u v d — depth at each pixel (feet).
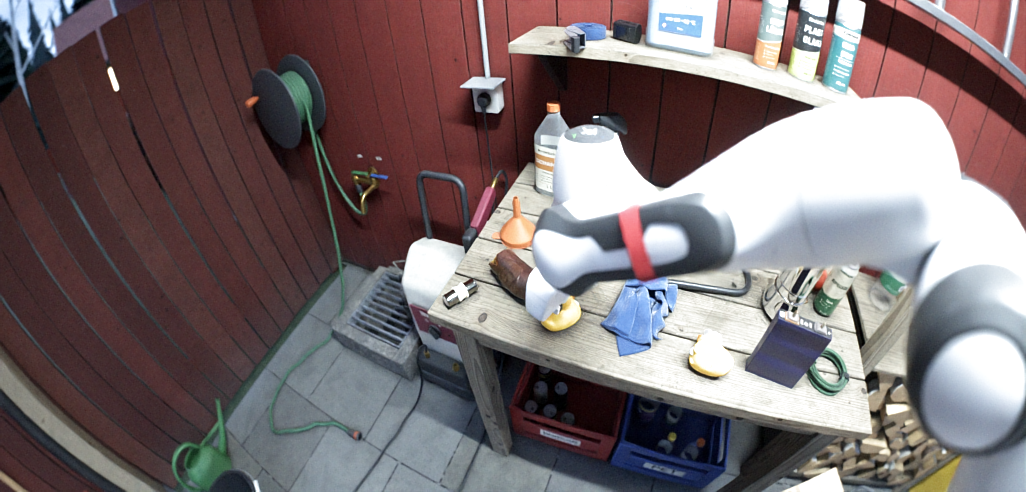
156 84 2.842
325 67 4.087
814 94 1.704
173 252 3.598
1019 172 1.064
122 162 2.644
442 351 4.777
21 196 1.291
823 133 0.572
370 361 5.529
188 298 3.905
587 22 2.701
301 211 5.797
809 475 3.255
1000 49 0.792
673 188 0.905
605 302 2.429
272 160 4.992
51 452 1.416
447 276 4.003
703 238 0.795
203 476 3.503
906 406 1.956
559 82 2.900
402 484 4.146
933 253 0.413
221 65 3.686
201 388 4.172
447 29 3.210
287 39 4.006
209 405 4.314
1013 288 0.177
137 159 2.847
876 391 2.106
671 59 2.033
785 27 2.020
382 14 3.331
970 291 0.255
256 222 4.934
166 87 2.995
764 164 0.701
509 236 2.850
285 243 5.579
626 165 1.411
